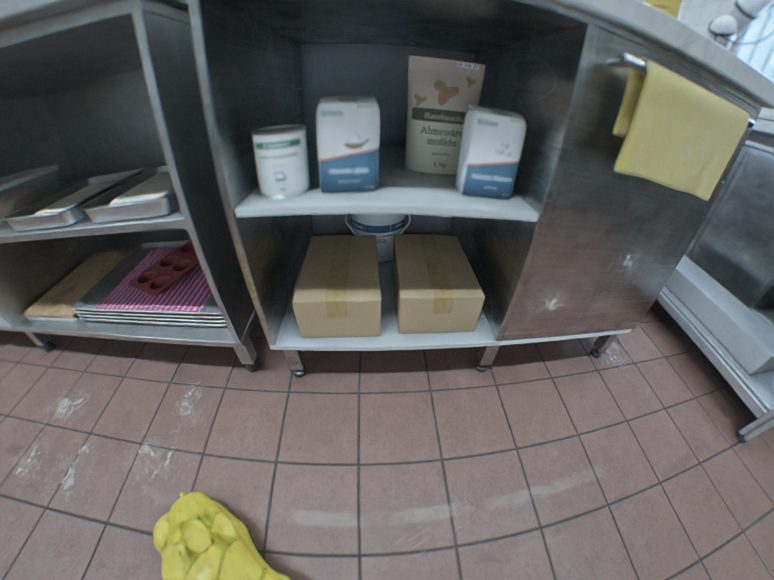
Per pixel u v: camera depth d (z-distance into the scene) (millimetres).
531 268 561
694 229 529
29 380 550
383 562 418
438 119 557
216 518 374
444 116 553
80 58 335
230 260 594
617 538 428
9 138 475
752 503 422
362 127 426
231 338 645
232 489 490
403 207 461
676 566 358
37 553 275
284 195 461
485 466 591
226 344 639
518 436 653
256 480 517
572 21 294
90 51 315
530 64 452
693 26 1280
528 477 565
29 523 305
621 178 442
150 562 334
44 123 574
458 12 359
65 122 615
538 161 476
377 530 469
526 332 690
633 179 443
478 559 426
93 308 602
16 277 541
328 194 485
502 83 582
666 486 503
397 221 879
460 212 475
